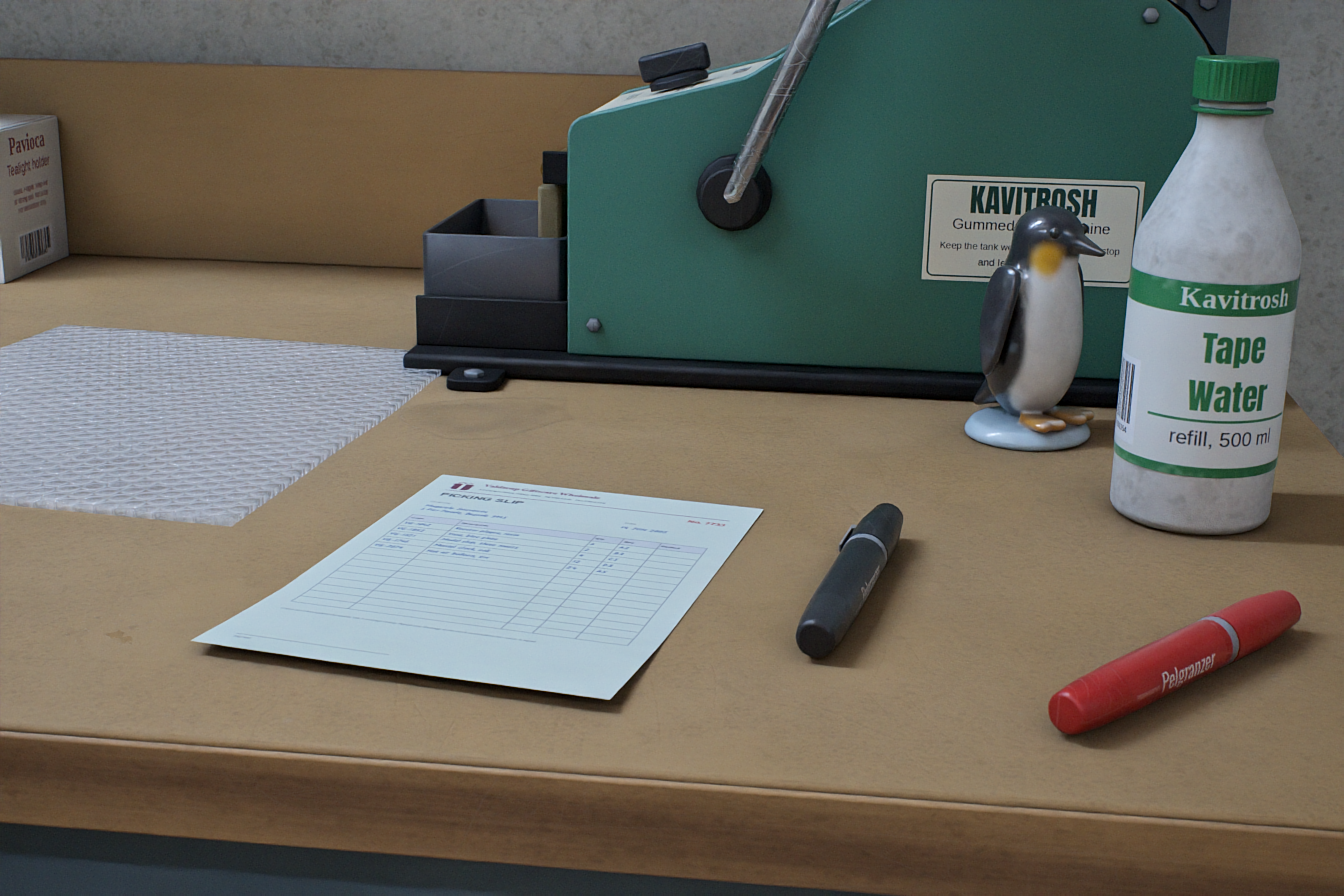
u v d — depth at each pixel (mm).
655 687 561
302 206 1238
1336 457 826
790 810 499
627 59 1209
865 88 885
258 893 566
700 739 525
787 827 500
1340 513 744
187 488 748
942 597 641
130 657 576
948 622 618
